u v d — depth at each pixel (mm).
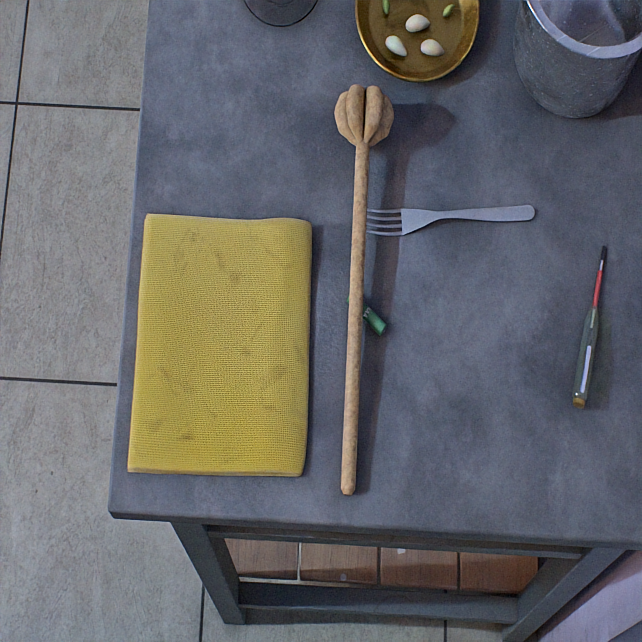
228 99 1157
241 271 1098
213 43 1173
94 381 1918
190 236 1104
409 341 1092
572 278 1107
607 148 1141
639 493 1054
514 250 1115
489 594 1826
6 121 2039
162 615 1820
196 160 1141
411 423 1072
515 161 1138
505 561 1661
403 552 1665
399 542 1235
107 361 1927
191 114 1153
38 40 2080
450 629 1812
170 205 1129
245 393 1070
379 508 1052
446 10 1171
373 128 1097
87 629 1816
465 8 1176
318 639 1810
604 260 1112
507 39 1172
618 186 1131
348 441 1052
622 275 1108
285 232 1098
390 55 1168
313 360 1088
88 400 1910
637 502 1052
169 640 1811
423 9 1181
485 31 1175
